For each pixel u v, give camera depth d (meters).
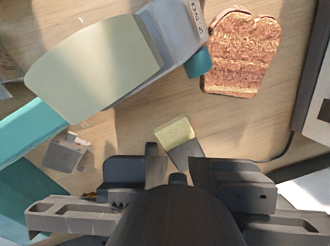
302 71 0.220
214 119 0.235
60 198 0.080
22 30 0.137
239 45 0.171
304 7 0.174
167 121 0.220
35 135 0.098
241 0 0.158
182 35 0.082
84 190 0.262
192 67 0.107
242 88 0.201
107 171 0.082
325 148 0.342
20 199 0.180
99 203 0.076
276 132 0.280
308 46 0.193
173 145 0.227
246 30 0.164
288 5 0.170
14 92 0.162
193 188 0.053
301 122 0.241
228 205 0.065
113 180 0.083
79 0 0.134
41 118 0.094
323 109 0.197
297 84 0.231
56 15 0.137
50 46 0.148
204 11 0.157
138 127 0.216
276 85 0.224
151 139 0.232
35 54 0.149
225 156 0.288
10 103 0.167
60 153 0.182
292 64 0.211
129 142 0.227
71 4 0.135
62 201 0.077
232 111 0.234
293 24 0.182
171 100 0.204
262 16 0.162
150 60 0.053
